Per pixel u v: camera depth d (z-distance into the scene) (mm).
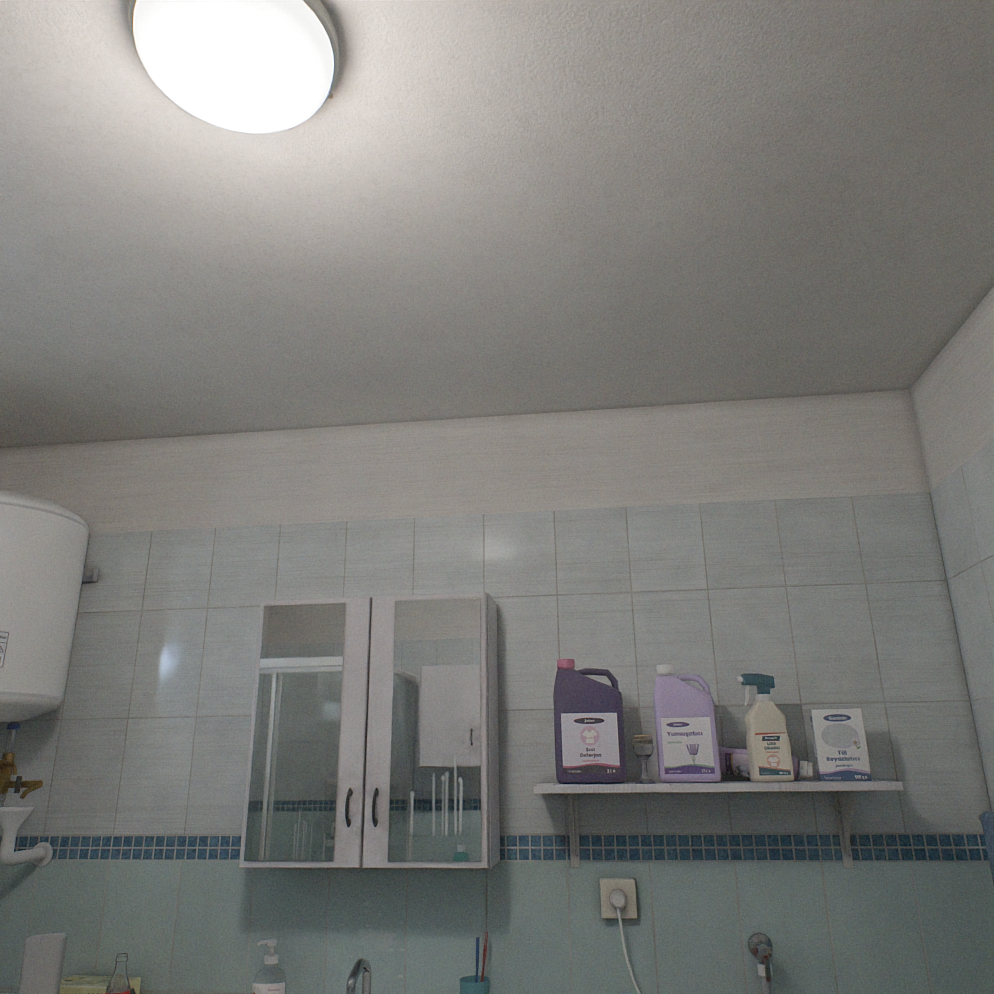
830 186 1447
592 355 2034
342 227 1540
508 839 2012
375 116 1278
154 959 2031
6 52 1156
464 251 1616
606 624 2148
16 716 2035
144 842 2125
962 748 1945
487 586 2223
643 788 1805
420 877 2011
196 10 1016
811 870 1905
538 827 2012
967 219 1540
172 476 2459
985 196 1477
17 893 2126
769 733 1867
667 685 1931
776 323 1896
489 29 1130
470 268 1672
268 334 1916
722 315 1860
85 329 1885
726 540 2177
